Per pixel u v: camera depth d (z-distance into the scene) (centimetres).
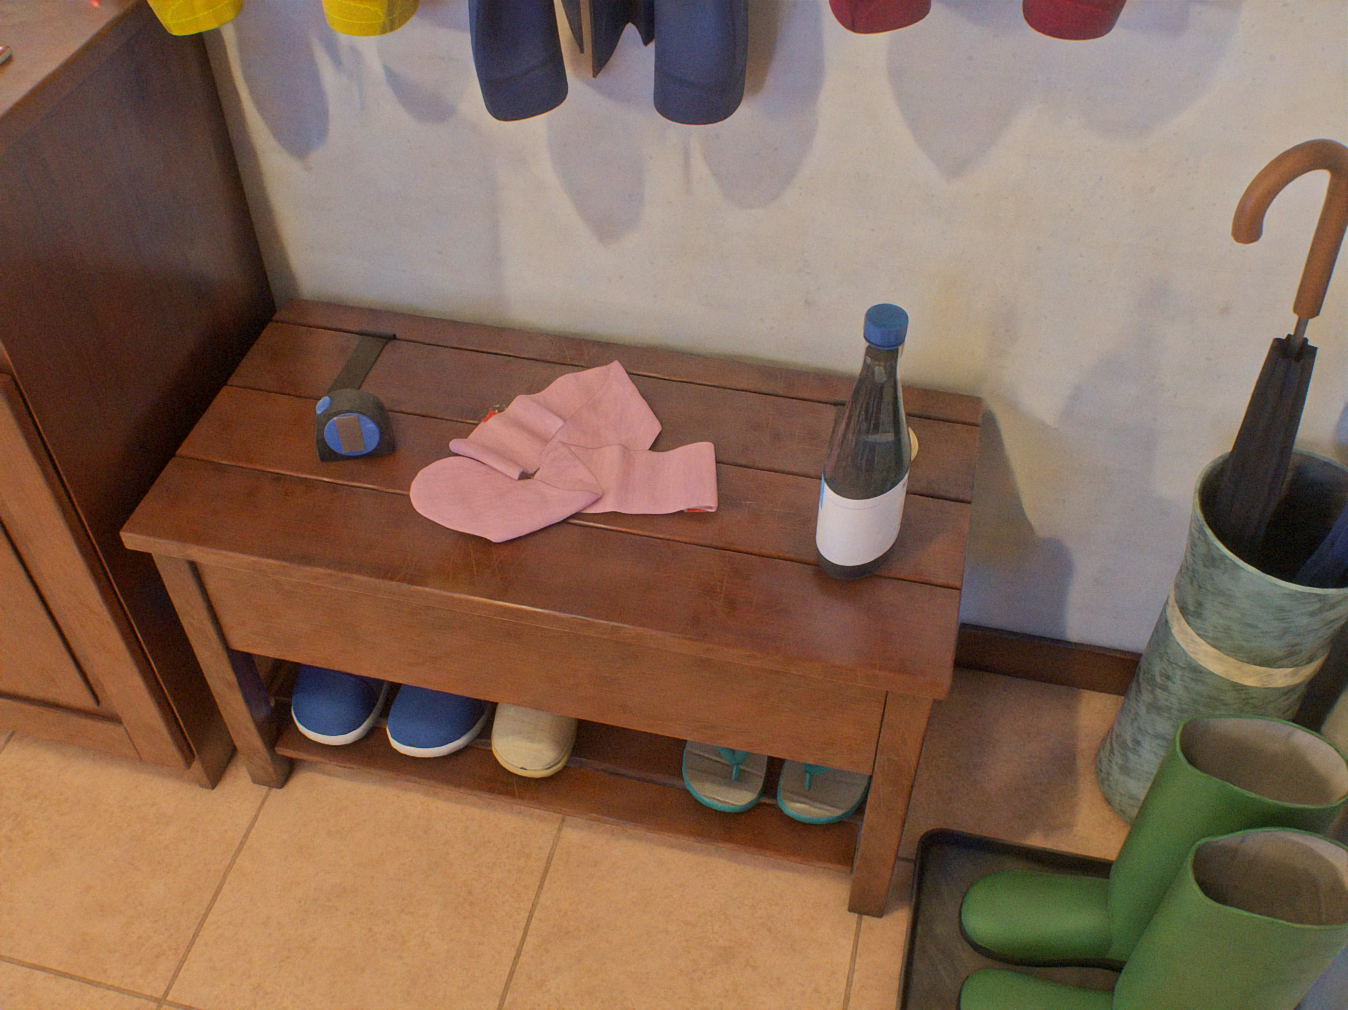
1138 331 127.7
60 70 106.4
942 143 118.6
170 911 145.7
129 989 139.3
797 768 147.8
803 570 119.0
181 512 124.9
